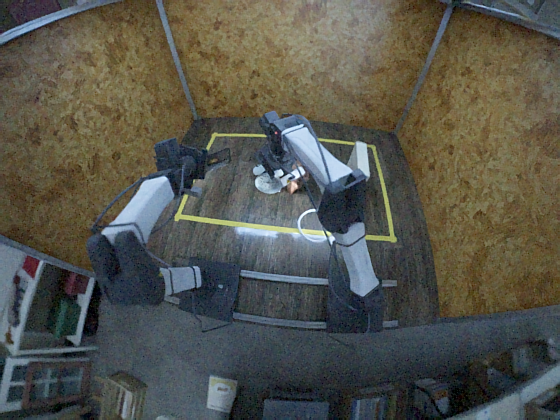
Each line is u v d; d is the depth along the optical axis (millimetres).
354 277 430
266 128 526
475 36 314
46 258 291
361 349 1113
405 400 753
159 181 343
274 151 549
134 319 1200
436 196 652
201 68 816
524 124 237
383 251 656
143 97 630
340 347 1136
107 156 517
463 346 974
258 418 859
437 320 484
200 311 537
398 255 644
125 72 492
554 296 144
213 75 855
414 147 826
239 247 680
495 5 365
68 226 379
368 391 864
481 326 1025
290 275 626
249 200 782
